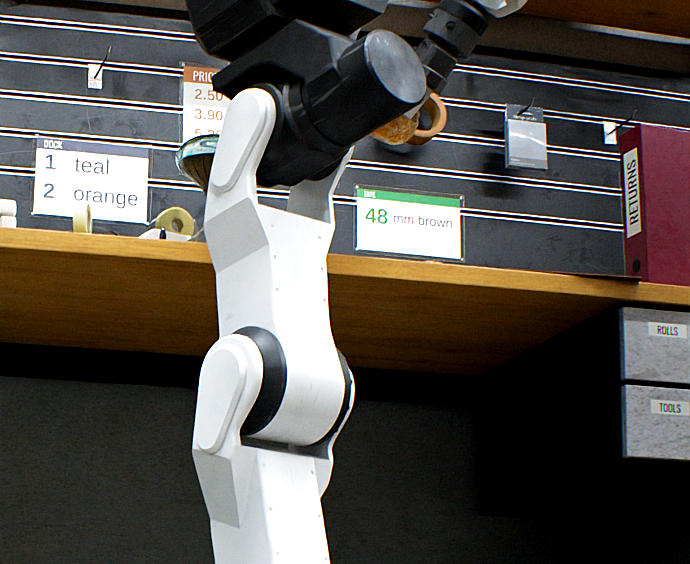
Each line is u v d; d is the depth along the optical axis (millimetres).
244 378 2345
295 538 2356
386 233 3494
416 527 3442
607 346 2900
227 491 2377
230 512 2385
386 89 2304
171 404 3401
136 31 3496
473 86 3590
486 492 3371
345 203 3490
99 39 3464
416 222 3510
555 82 3626
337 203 3488
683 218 3031
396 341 3198
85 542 3324
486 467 3380
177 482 3375
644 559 3516
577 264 3558
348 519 3421
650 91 3669
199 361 3362
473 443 3495
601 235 3580
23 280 2866
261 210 2419
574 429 3006
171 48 3487
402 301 2917
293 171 2466
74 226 2726
